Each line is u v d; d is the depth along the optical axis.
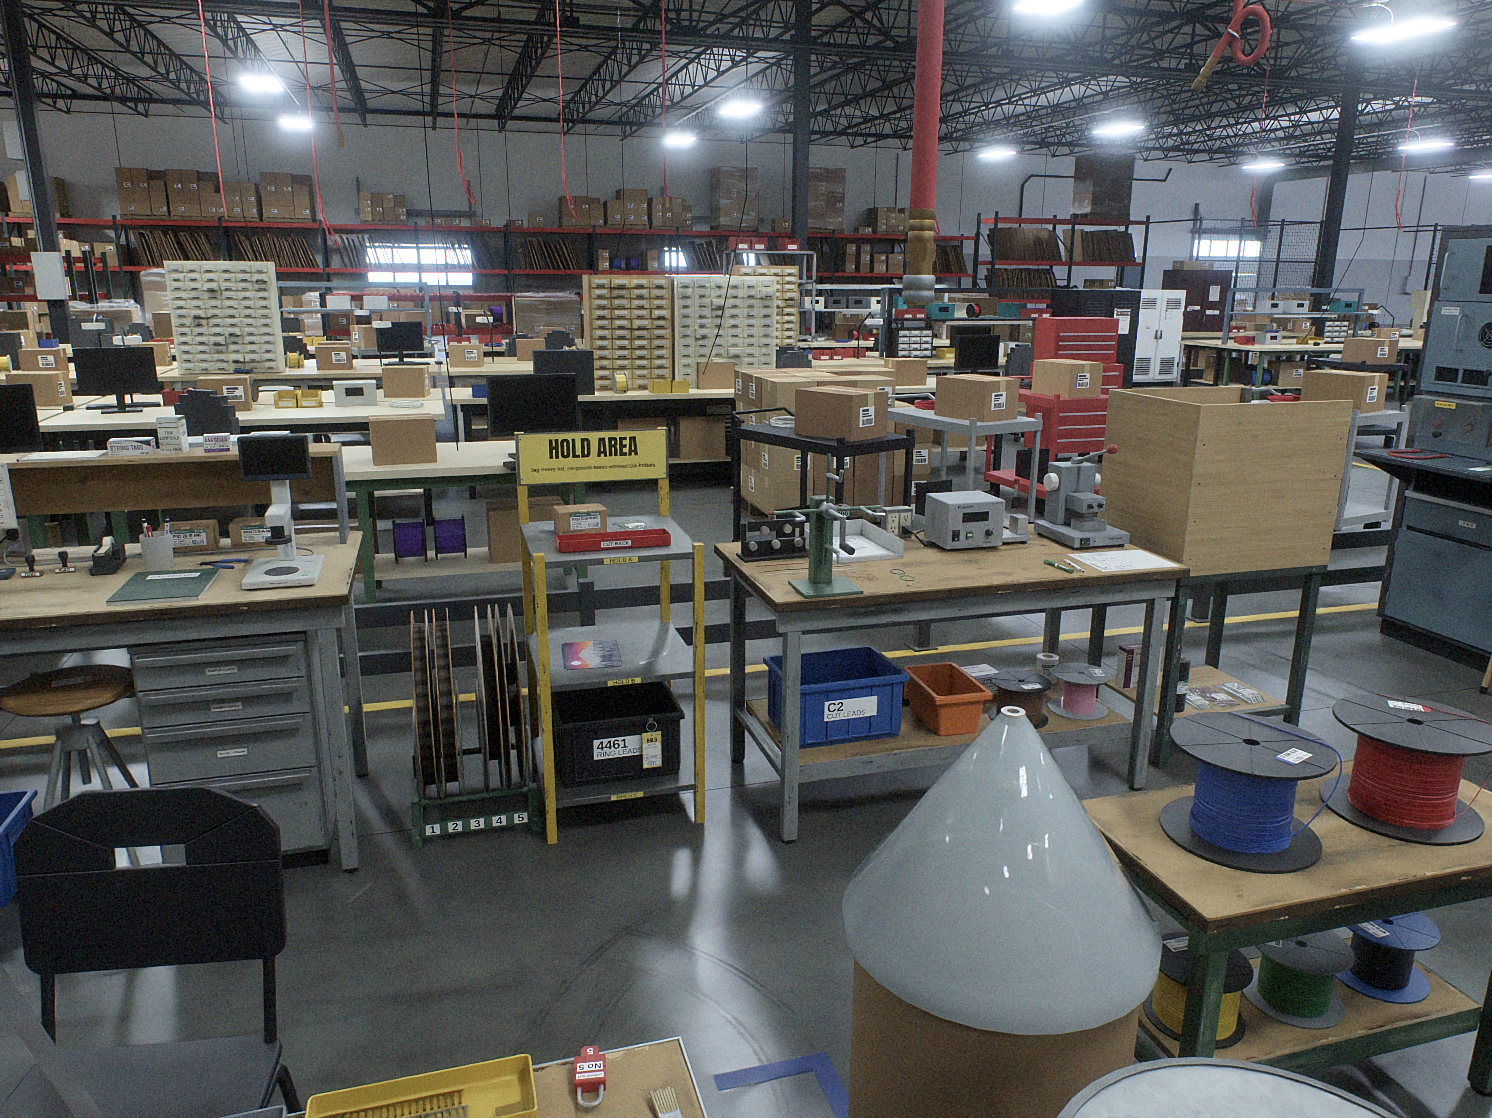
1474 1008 2.255
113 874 1.697
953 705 3.432
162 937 1.720
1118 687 4.069
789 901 2.970
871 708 3.392
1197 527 3.550
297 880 3.052
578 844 3.257
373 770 3.728
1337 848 2.078
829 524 3.107
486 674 3.271
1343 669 4.765
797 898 2.984
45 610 2.690
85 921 1.700
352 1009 2.522
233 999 2.553
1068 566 3.400
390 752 3.868
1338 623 5.400
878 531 3.642
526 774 3.358
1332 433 3.614
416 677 3.164
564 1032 2.451
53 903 1.690
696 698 3.275
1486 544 4.647
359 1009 2.522
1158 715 3.762
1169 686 3.701
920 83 0.729
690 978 2.642
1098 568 3.375
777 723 3.493
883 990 1.804
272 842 1.724
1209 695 3.955
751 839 3.293
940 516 3.573
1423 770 2.111
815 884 3.053
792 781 3.214
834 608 3.103
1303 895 1.919
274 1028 1.748
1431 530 4.900
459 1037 2.432
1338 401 3.587
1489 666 4.468
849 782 3.668
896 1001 1.778
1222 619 4.257
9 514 3.070
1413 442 4.966
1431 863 2.027
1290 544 3.684
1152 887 1.990
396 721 4.134
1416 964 2.399
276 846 1.726
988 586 3.196
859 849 3.241
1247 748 2.050
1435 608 4.908
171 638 2.785
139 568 3.073
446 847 3.234
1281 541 3.669
